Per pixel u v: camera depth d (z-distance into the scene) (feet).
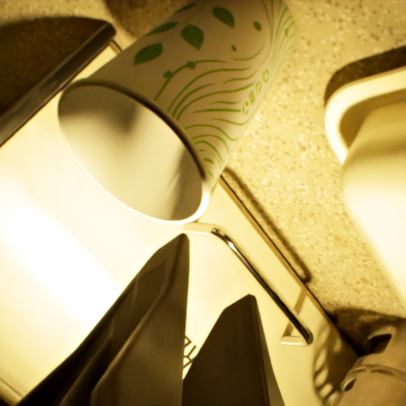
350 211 0.942
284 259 1.510
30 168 1.155
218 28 0.831
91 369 0.477
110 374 0.378
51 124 1.140
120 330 0.517
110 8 1.130
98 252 1.259
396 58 0.893
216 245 1.357
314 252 1.417
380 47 0.893
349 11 0.871
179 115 0.752
